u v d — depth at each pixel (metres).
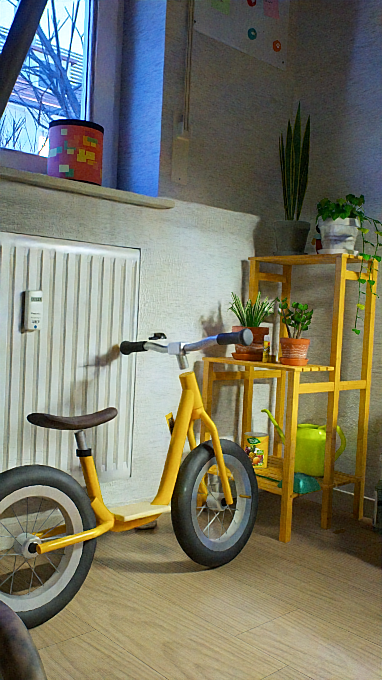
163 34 1.842
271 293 2.220
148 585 1.428
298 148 2.019
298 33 2.216
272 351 2.243
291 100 2.224
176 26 1.864
